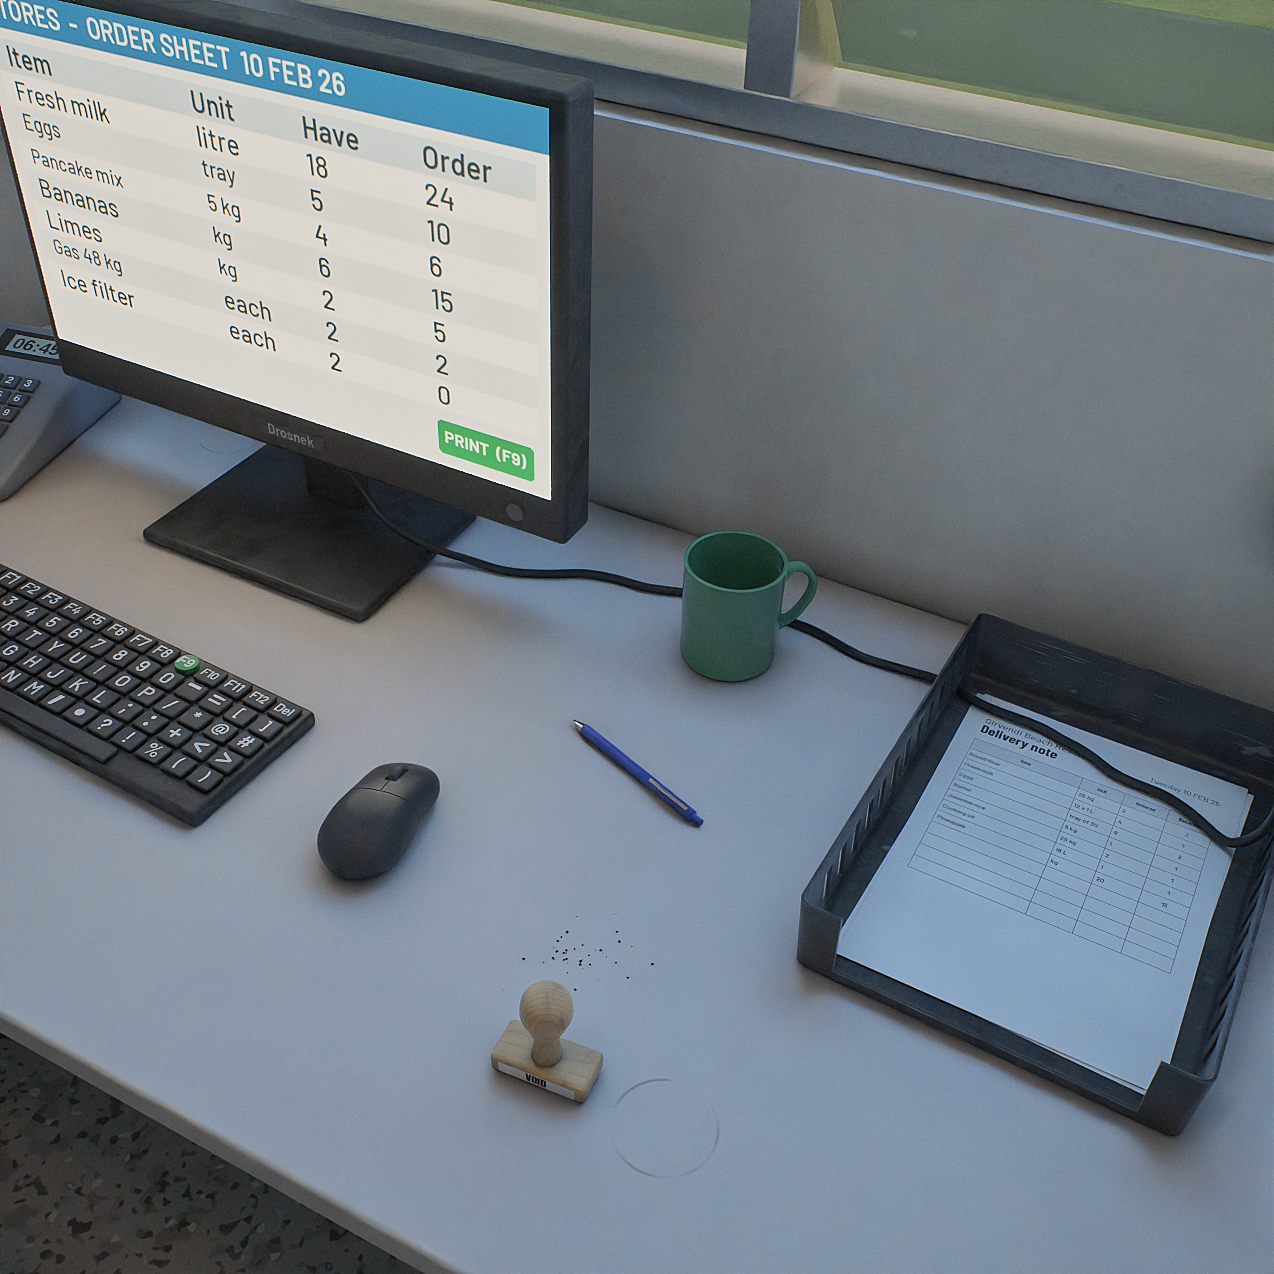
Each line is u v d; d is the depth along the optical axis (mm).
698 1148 804
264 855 963
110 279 1184
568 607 1189
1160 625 1109
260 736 1031
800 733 1078
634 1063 846
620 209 1130
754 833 995
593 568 1233
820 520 1209
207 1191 1550
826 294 1085
